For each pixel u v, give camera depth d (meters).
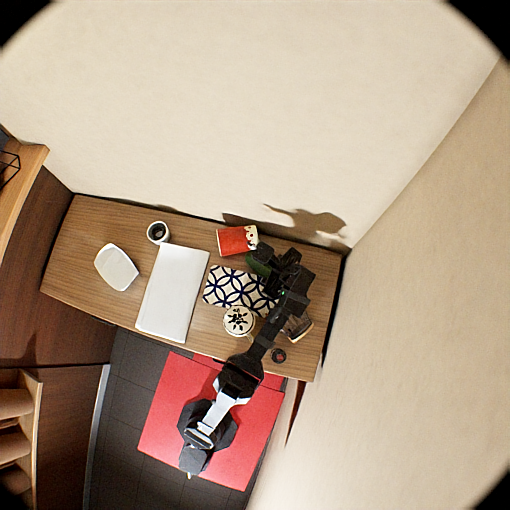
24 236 0.841
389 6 0.191
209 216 0.974
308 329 0.807
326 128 0.438
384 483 0.268
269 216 0.849
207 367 0.983
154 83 0.414
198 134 0.545
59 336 1.161
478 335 0.213
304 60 0.315
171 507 1.430
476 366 0.201
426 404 0.265
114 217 1.007
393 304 0.463
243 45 0.312
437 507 0.154
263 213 0.840
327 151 0.496
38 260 0.948
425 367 0.298
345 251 0.942
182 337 0.872
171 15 0.270
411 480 0.220
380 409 0.380
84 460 1.408
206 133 0.536
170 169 0.716
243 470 0.879
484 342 0.200
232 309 0.800
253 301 0.909
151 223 0.993
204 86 0.408
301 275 0.688
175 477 1.498
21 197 0.657
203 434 0.762
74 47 0.323
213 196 0.815
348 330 0.705
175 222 0.990
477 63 0.201
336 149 0.482
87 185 0.953
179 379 0.975
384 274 0.547
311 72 0.332
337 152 0.489
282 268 0.766
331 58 0.298
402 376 0.351
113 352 1.721
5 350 0.798
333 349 0.800
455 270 0.287
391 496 0.237
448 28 0.180
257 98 0.412
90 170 0.819
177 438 0.918
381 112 0.360
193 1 0.245
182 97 0.443
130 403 1.634
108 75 0.399
